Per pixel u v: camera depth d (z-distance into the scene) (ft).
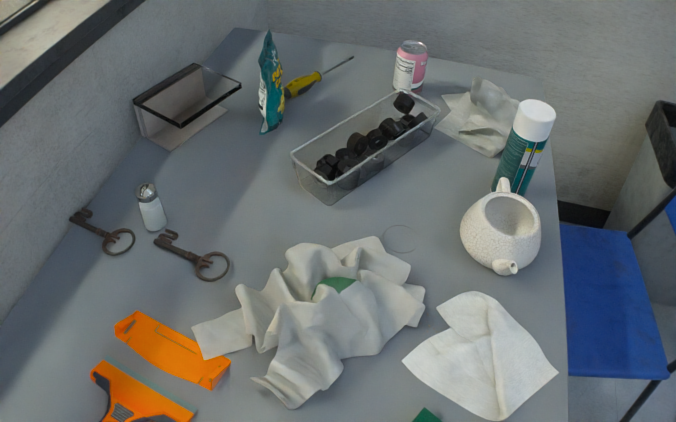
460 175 3.011
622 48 4.416
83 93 2.566
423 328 2.275
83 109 2.597
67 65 2.331
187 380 2.045
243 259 2.507
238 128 3.234
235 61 3.814
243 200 2.790
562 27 4.454
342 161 2.844
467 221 2.502
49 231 2.511
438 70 3.849
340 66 3.816
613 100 4.820
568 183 5.707
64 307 2.248
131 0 2.727
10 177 2.153
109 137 2.902
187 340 2.169
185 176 2.904
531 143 2.514
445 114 3.441
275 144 3.136
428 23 4.795
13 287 2.293
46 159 2.383
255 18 4.841
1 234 2.156
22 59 2.055
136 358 2.098
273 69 2.950
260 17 4.970
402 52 3.312
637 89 4.657
